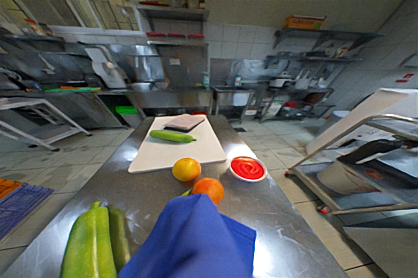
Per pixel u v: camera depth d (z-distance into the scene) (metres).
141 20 1.303
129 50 1.494
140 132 0.489
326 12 1.459
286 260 0.163
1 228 0.725
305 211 0.840
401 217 0.666
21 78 1.519
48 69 1.518
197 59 1.677
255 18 1.416
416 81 1.448
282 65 1.916
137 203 0.230
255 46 1.650
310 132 1.942
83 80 1.699
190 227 0.069
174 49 1.548
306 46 1.737
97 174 0.292
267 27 1.497
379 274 0.582
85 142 1.588
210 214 0.085
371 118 0.528
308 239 0.184
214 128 0.532
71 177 1.075
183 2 1.167
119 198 0.238
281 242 0.180
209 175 0.293
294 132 1.932
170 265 0.053
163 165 0.306
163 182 0.273
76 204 0.227
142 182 0.273
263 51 1.714
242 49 1.658
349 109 2.097
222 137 0.461
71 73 1.610
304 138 1.762
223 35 1.505
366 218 0.805
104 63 1.266
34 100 1.163
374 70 1.765
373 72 1.777
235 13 1.359
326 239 0.701
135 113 1.703
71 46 1.392
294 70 2.013
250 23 1.447
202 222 0.069
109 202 0.231
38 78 1.606
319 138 1.330
